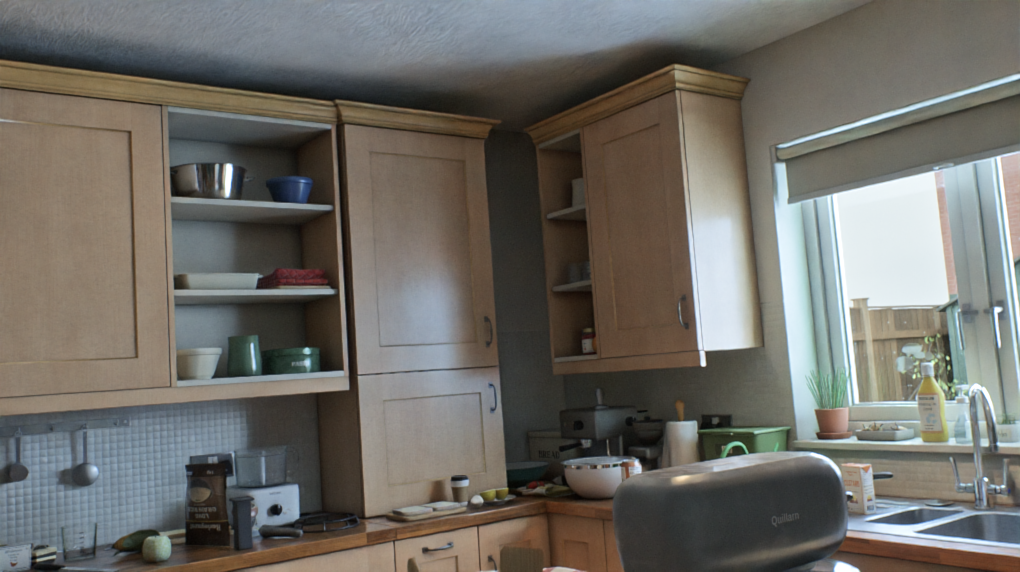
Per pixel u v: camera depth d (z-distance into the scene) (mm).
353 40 2927
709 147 3200
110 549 2868
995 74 2592
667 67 3096
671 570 935
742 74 3327
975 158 2677
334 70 3193
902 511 2568
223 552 2669
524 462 3863
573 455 3716
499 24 2879
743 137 3314
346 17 2740
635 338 3297
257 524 3012
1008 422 2616
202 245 3262
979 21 2629
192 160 3278
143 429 3084
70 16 2597
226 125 3130
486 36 2974
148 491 3070
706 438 3190
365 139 3306
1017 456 2543
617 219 3385
